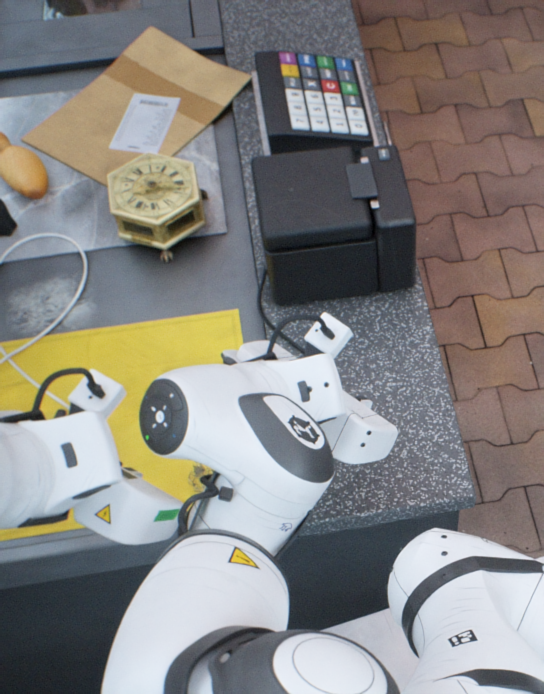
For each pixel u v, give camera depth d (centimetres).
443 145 270.7
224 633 61.2
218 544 70.1
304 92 143.3
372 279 128.9
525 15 300.4
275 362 97.5
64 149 141.3
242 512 89.1
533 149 272.7
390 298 132.0
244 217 138.4
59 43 151.3
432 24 295.0
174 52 151.5
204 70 150.9
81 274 131.6
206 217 137.5
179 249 134.8
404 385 125.7
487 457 225.1
